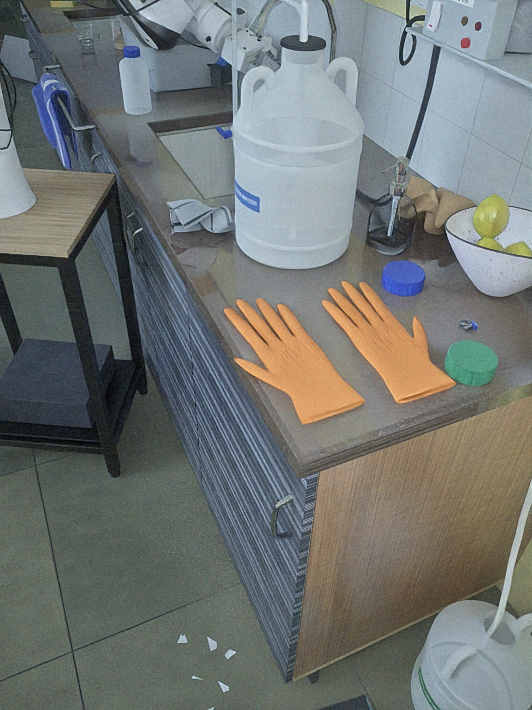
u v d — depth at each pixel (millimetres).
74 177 1563
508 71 825
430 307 1051
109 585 1576
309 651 1267
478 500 1142
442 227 1206
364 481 914
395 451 896
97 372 1558
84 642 1467
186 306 1283
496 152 1201
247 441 1100
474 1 842
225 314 1022
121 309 2449
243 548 1382
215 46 1410
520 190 1169
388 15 1398
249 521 1253
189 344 1355
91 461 1874
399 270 1084
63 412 1740
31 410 1746
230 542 1512
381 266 1143
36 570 1602
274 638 1321
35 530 1691
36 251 1307
